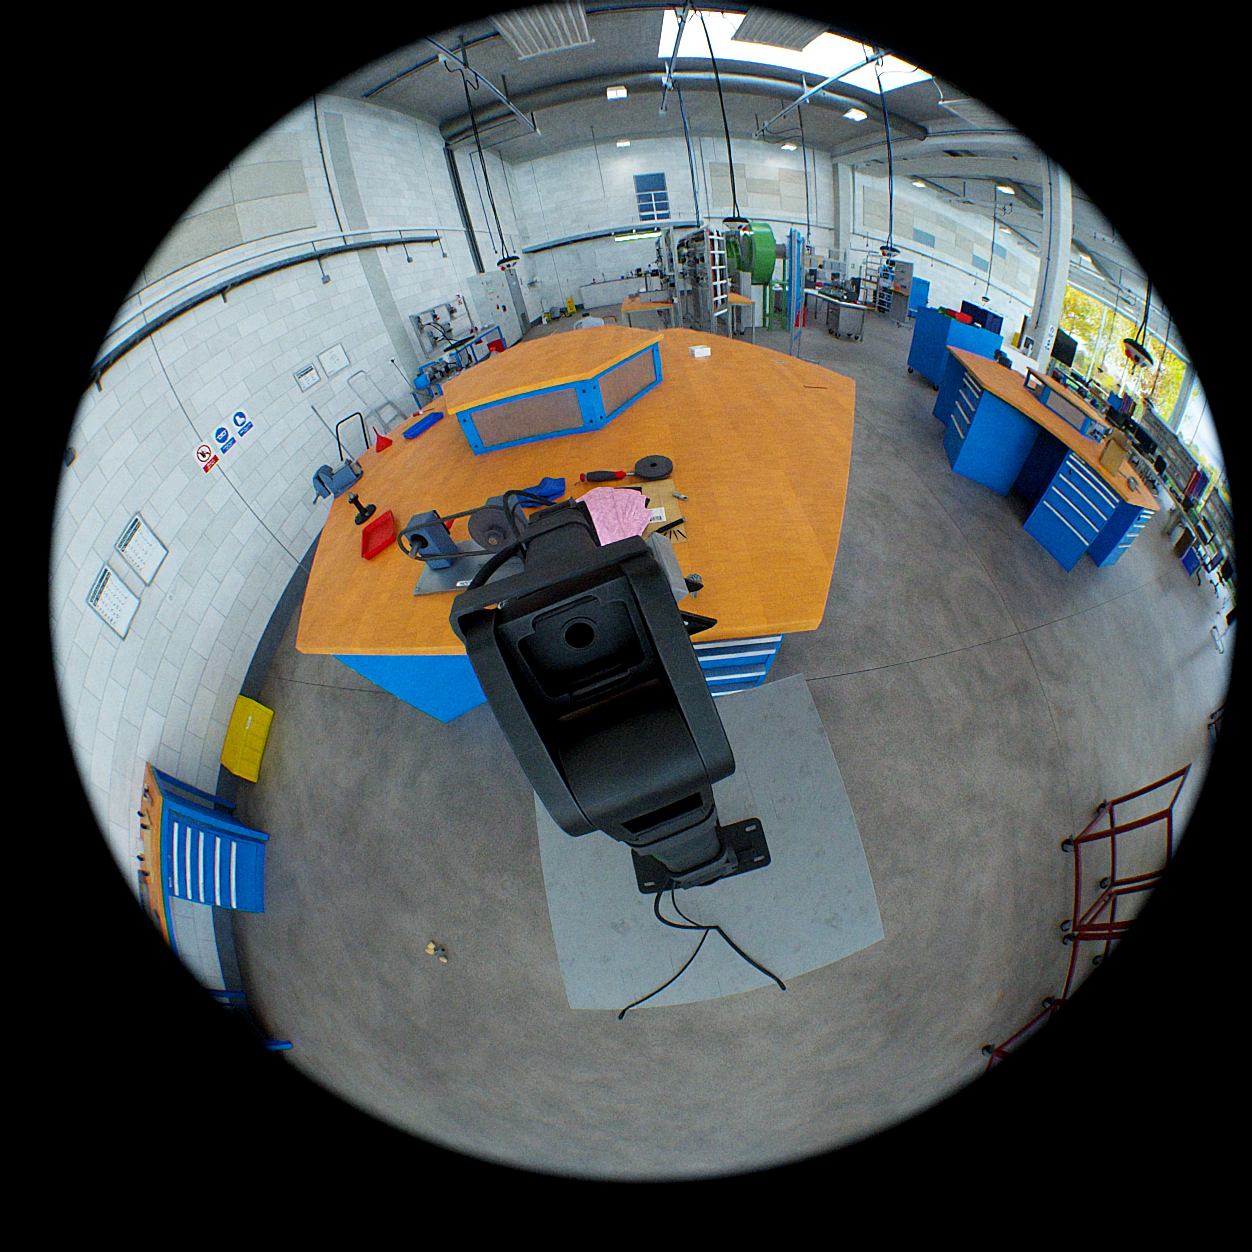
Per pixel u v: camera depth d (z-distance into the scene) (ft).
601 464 3.203
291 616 6.968
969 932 1.582
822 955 0.834
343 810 3.763
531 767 0.414
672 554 1.324
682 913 1.102
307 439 7.267
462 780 4.164
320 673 5.594
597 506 2.519
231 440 4.289
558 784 0.418
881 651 4.528
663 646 0.439
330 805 3.792
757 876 1.163
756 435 3.234
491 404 3.302
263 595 5.949
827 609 5.127
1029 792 2.454
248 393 4.446
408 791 4.050
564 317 29.130
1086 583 4.031
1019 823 2.255
